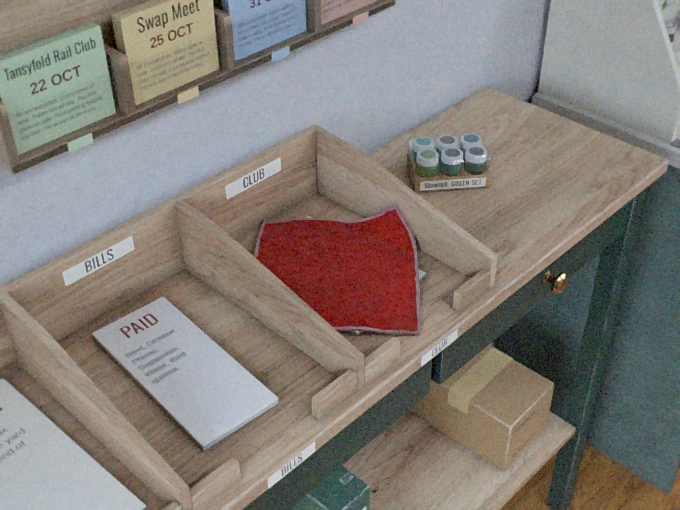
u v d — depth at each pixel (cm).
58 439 100.1
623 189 138.1
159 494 93.6
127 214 116.9
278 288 108.4
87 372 108.7
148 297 119.3
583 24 165.0
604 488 204.2
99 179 111.1
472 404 170.2
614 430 205.3
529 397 170.9
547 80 176.4
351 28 132.8
